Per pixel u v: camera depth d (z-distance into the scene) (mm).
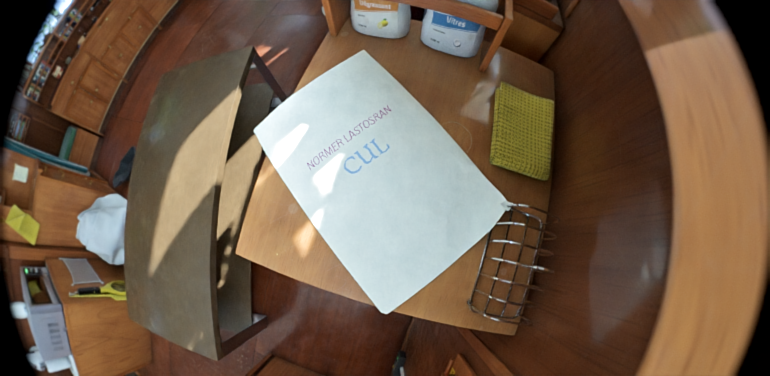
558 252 267
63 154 733
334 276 306
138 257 650
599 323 157
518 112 315
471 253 310
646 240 130
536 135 311
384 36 347
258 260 308
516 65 349
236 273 923
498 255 310
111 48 864
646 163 141
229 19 1313
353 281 306
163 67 1273
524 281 305
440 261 307
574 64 280
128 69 1230
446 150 324
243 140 998
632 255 144
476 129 332
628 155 168
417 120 330
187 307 632
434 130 328
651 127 132
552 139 332
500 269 307
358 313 1063
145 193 683
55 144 683
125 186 1141
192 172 692
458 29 289
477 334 411
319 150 326
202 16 1343
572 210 259
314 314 1060
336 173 321
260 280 1078
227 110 720
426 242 310
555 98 343
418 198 317
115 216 842
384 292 302
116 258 870
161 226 667
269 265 307
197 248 659
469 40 304
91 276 677
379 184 320
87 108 882
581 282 206
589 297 185
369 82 339
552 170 325
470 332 436
